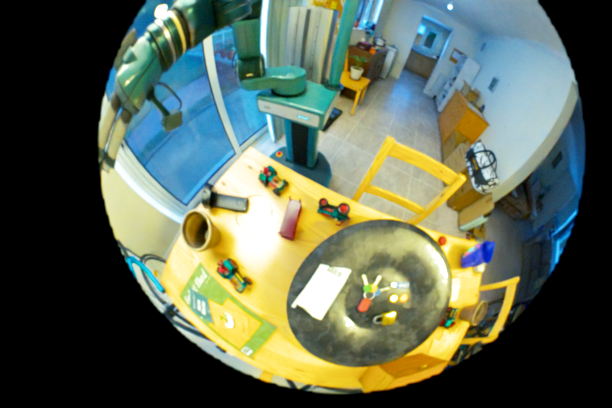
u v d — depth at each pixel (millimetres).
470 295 236
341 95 2408
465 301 222
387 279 299
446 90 3098
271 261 302
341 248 322
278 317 191
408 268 319
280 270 292
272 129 1390
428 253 335
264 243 330
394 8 2566
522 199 1125
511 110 1025
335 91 588
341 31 427
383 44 2511
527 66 614
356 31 1875
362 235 352
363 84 1833
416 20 2549
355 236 346
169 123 81
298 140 904
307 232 384
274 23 696
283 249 334
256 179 451
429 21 3776
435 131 2387
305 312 192
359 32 1986
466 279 297
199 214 252
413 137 2080
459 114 1794
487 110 1600
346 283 278
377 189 639
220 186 393
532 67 517
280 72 458
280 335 145
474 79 2191
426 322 172
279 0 594
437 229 1180
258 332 128
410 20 2619
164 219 400
